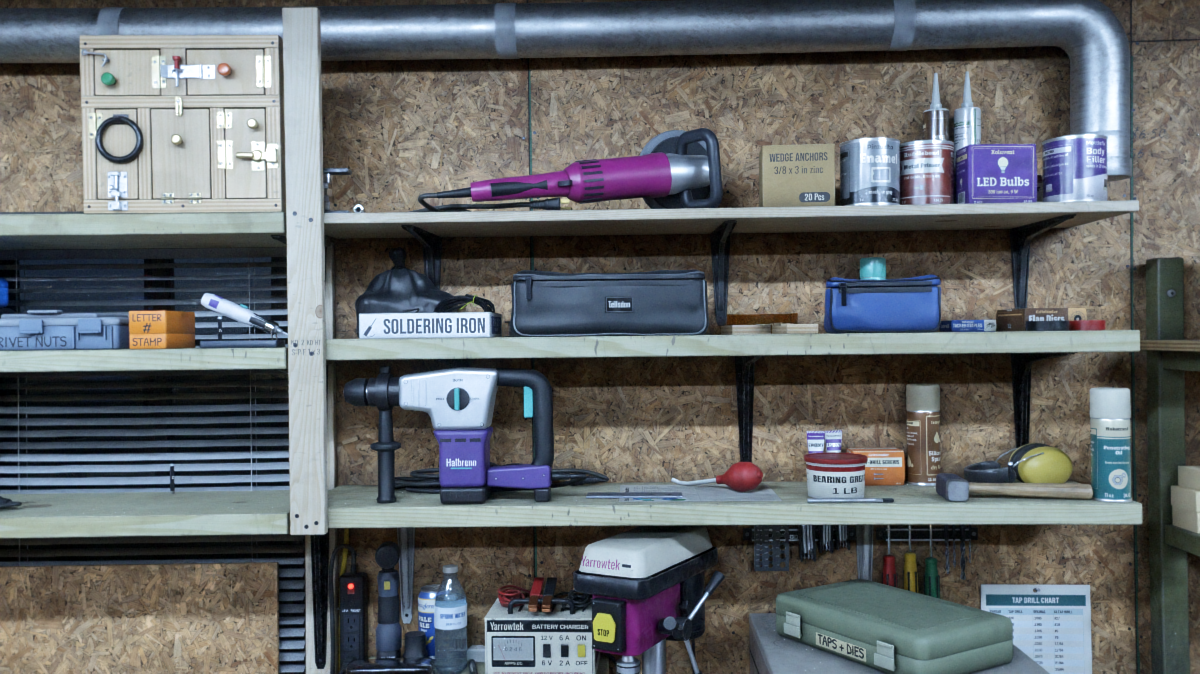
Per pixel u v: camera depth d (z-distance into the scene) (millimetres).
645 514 1871
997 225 2060
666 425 2155
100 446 2205
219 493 2123
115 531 1876
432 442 2168
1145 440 2131
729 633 2154
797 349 1863
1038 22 2012
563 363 2160
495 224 1924
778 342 1864
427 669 1970
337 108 2169
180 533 1873
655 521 1871
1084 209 1849
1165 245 2128
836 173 2144
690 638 2009
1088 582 2135
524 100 2159
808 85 2145
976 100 2136
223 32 2048
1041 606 2133
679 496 1937
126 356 1874
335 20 2042
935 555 2143
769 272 2148
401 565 2169
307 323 1866
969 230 2138
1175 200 2127
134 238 1946
